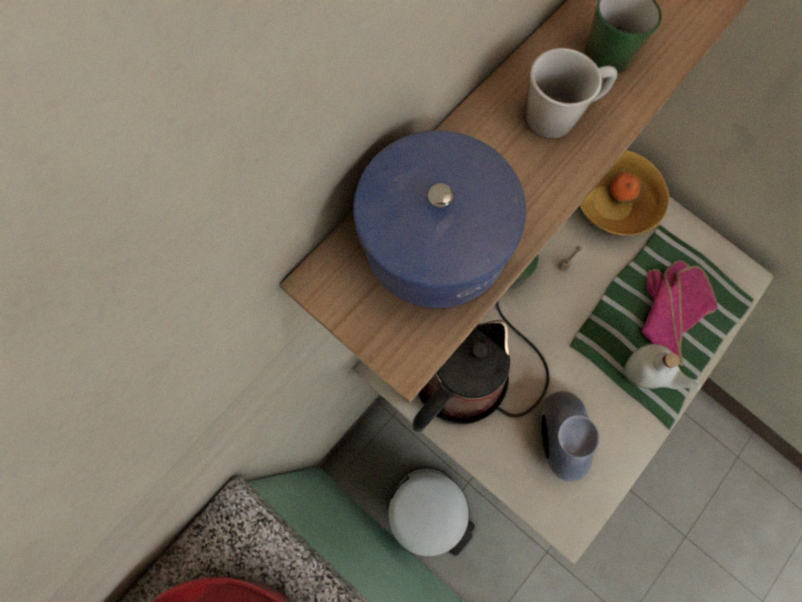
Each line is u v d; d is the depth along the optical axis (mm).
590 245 1064
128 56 200
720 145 923
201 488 709
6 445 297
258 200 349
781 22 681
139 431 435
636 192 1045
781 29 688
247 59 254
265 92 281
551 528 910
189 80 233
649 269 1047
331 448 1562
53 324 266
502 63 532
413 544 1272
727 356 1450
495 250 394
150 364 377
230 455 716
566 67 478
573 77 484
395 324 453
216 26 225
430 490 1303
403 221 400
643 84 525
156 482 550
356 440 1674
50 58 174
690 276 1033
